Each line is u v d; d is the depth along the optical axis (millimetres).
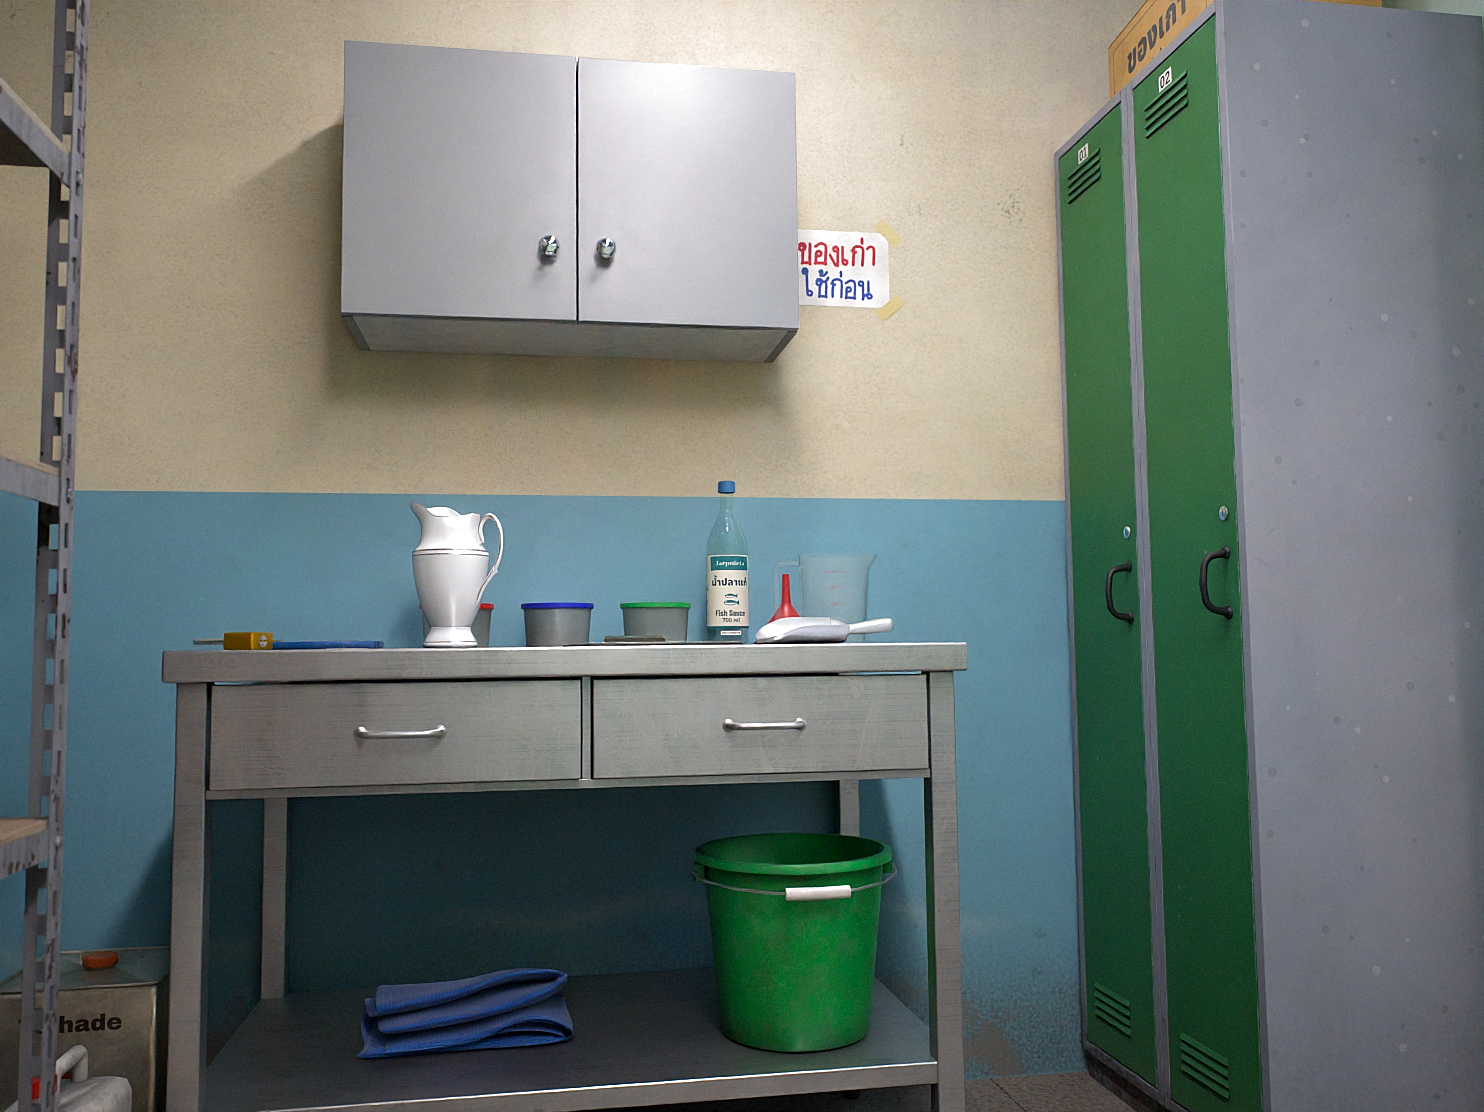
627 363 2243
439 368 2184
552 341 2114
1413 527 1800
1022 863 2299
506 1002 1746
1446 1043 1743
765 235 2056
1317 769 1742
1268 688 1739
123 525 2071
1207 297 1852
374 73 1964
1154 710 2008
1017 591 2340
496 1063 1671
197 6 2160
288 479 2123
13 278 2072
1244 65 1812
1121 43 2319
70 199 1333
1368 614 1776
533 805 2152
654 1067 1647
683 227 2033
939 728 1691
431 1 2234
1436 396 1824
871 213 2349
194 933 1505
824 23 2363
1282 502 1766
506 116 1996
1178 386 1935
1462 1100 1740
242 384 2123
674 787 2197
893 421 2324
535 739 1581
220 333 2123
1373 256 1824
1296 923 1718
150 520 2079
